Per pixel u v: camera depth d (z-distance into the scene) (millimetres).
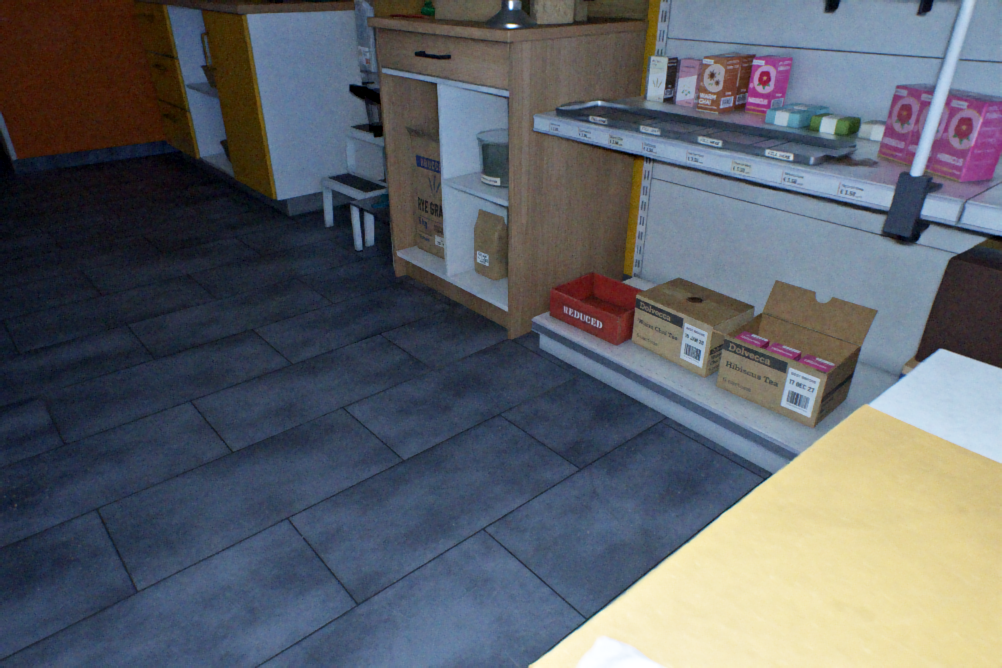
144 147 4281
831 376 1513
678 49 1948
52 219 3222
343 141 3298
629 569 1351
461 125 2163
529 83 1847
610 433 1743
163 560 1377
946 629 346
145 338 2196
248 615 1259
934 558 386
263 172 3166
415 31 2027
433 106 2451
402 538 1425
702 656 331
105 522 1472
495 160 2069
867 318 1595
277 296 2475
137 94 4159
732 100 1771
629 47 2046
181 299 2453
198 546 1409
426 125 2431
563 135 1701
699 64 1792
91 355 2101
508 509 1499
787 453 1511
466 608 1269
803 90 1721
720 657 331
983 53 1428
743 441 1635
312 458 1657
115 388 1937
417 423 1783
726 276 2060
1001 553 390
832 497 430
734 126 1559
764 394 1621
